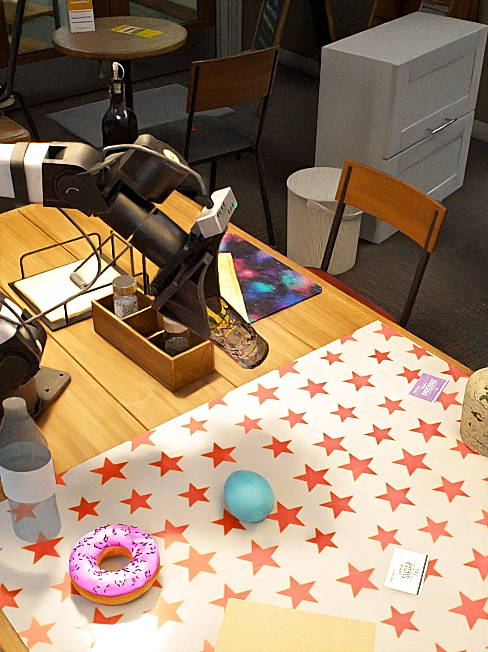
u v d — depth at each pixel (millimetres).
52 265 1576
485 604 953
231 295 1487
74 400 1251
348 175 2048
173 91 5092
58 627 922
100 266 1124
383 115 3264
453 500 1087
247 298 1482
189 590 966
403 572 986
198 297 1046
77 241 1653
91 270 1538
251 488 1021
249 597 959
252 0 5362
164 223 1036
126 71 3546
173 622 930
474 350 2935
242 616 936
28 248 1629
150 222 1028
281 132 4588
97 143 4406
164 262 1043
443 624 931
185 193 3843
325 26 4668
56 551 1011
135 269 1567
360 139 3382
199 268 1023
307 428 1200
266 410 1232
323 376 1300
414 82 3286
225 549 1017
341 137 3437
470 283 3305
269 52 2952
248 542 1026
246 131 4594
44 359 1334
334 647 904
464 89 3673
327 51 3300
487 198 3939
